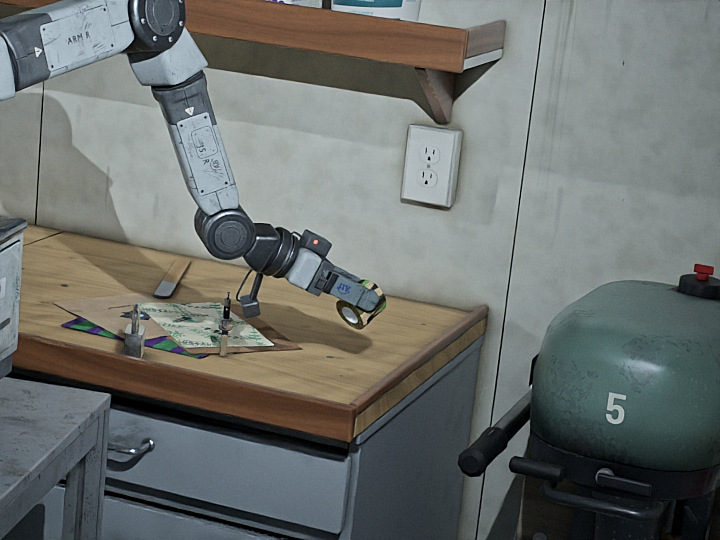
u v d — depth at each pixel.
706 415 2.241
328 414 2.286
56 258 2.903
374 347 2.596
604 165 2.719
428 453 2.671
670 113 2.665
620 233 2.732
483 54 2.642
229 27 2.664
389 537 2.556
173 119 2.257
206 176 2.295
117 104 3.002
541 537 2.694
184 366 2.420
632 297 2.433
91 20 2.086
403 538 2.627
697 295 2.482
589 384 2.253
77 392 2.188
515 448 2.868
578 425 2.269
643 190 2.705
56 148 3.062
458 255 2.835
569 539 2.655
